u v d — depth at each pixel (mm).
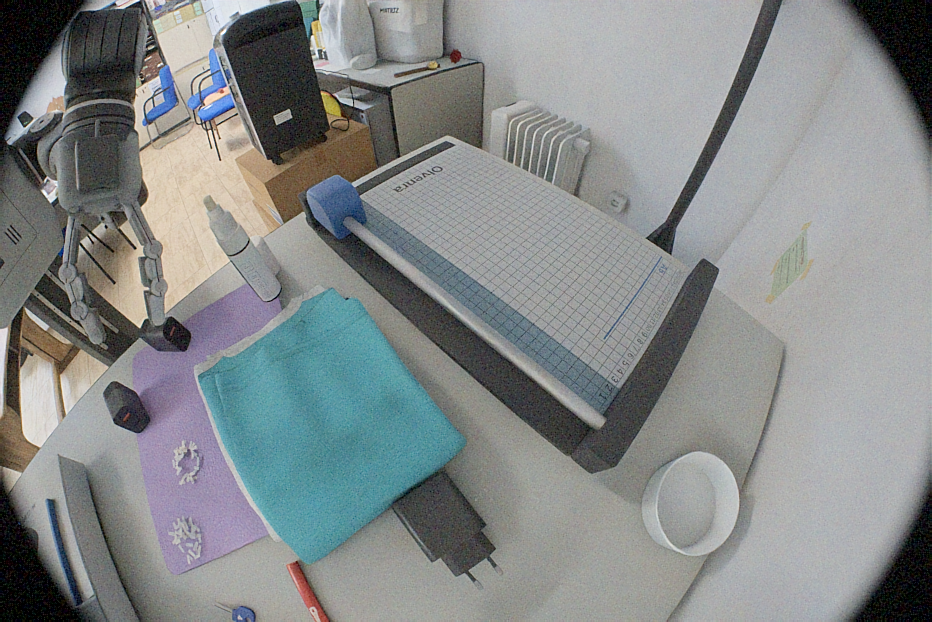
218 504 204
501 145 1290
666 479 224
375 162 1479
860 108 259
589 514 217
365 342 267
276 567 186
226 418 210
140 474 209
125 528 174
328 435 213
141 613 129
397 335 304
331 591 181
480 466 241
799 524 128
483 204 378
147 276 177
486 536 210
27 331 842
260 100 898
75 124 99
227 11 1786
